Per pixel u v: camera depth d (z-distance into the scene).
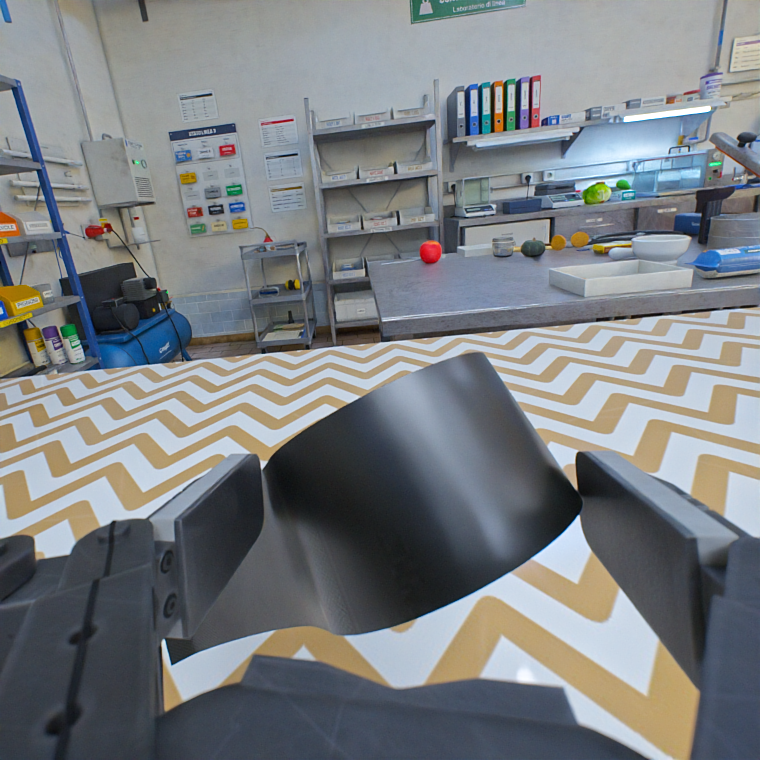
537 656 0.195
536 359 0.525
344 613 0.077
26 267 2.048
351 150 2.998
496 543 0.069
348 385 0.513
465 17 2.713
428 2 2.699
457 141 2.665
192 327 3.479
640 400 0.403
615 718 0.170
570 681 0.184
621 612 0.210
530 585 0.230
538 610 0.216
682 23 2.650
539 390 0.445
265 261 3.279
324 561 0.081
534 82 2.537
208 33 2.832
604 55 2.728
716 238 0.947
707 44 2.675
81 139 2.563
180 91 2.951
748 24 2.630
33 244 2.091
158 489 0.353
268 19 2.786
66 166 2.388
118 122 2.998
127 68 2.928
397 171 2.673
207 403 0.510
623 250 1.029
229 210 3.166
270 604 0.111
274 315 3.403
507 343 0.590
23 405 0.572
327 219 3.153
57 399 0.579
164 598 0.067
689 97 2.769
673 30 2.664
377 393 0.082
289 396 0.502
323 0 2.734
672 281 0.737
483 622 0.213
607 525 0.077
